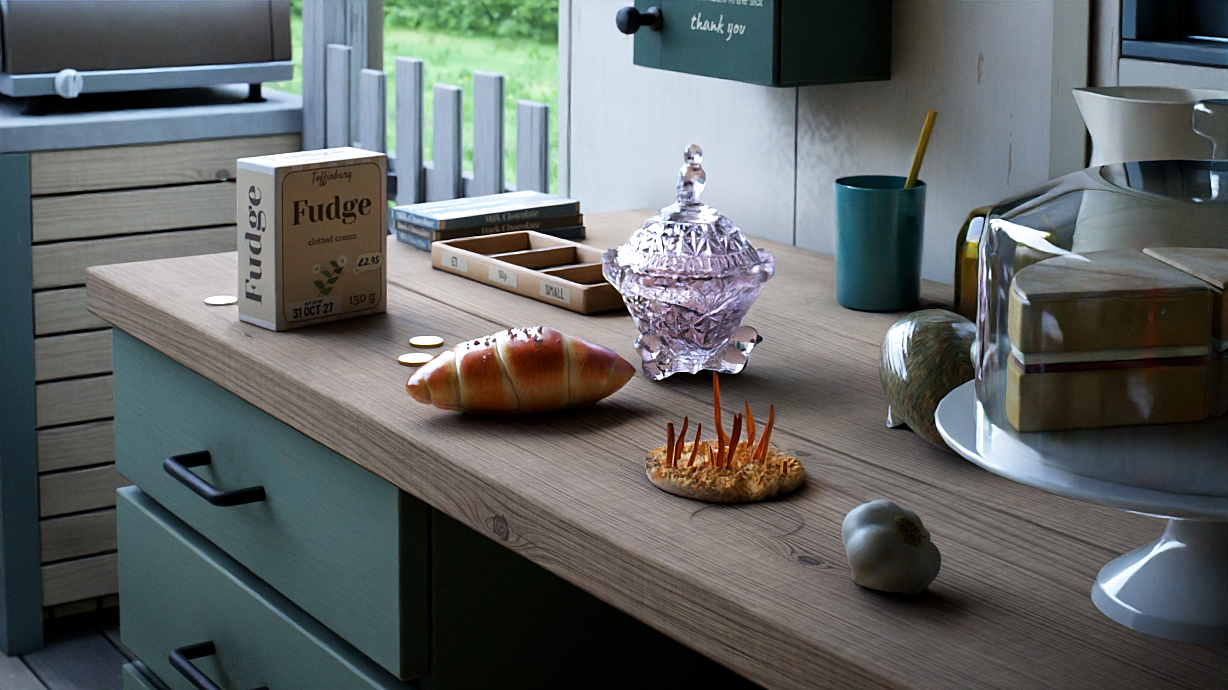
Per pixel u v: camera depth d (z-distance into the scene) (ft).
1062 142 4.842
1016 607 2.876
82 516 9.875
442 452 3.634
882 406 3.988
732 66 5.270
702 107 6.093
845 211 4.873
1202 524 2.833
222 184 10.253
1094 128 4.201
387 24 62.383
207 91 11.122
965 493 3.424
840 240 4.898
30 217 9.625
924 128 4.958
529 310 4.823
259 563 4.490
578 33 6.652
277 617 4.419
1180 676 2.617
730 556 3.088
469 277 5.165
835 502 3.366
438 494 3.644
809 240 5.690
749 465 3.456
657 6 5.543
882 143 5.422
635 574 3.118
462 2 60.534
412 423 3.810
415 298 4.935
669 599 3.044
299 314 4.582
